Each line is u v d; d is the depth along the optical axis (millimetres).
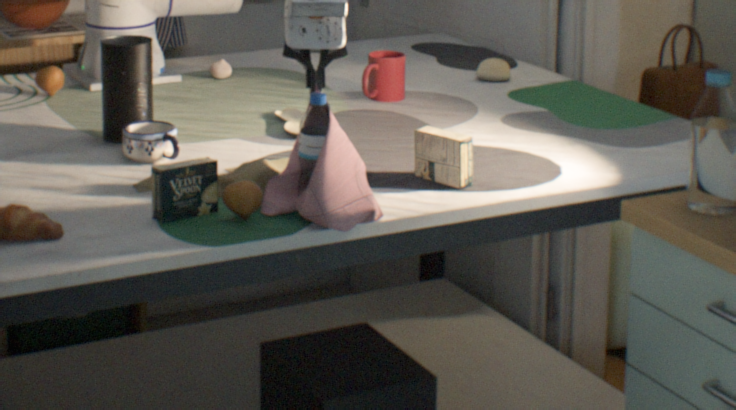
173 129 2649
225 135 2818
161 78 3230
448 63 3441
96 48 3219
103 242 2222
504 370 3300
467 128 2872
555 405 3128
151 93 2752
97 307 2145
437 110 3009
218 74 3262
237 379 3251
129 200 2423
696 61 4576
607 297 3737
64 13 3940
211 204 2354
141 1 3210
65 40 3651
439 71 3359
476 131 2851
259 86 3211
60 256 2162
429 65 3420
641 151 2716
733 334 2239
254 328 3530
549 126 2888
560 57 3600
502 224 2442
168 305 4207
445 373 3284
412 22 3989
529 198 2445
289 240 2256
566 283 3671
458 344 3440
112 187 2493
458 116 2962
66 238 2240
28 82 3243
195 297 4239
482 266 3830
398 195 2453
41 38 3629
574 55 3563
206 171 2339
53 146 2740
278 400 2913
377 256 2344
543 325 3691
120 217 2338
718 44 4728
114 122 2730
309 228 2288
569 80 3274
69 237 2244
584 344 3727
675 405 2384
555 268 3689
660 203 2421
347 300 3706
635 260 2456
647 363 2446
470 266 3875
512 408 3114
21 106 3034
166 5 3235
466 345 3435
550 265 3709
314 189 2277
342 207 2273
